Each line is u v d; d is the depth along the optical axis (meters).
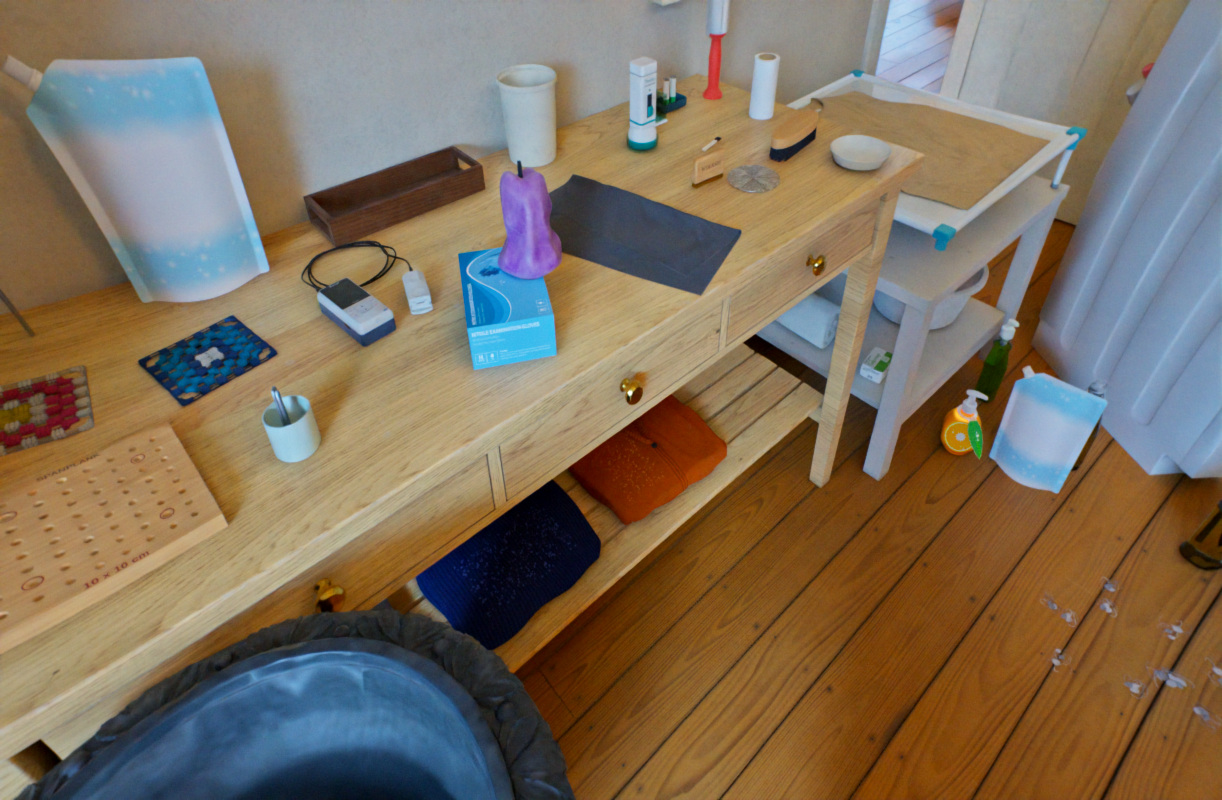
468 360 0.931
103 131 0.914
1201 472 1.742
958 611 1.570
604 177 1.327
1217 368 1.683
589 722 1.399
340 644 0.649
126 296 1.045
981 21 2.810
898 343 1.641
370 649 0.646
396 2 1.190
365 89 1.210
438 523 0.878
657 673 1.469
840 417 1.711
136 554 0.693
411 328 0.984
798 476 1.860
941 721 1.397
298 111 1.152
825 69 2.140
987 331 2.026
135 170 0.938
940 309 1.967
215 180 0.992
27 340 0.967
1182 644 1.526
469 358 0.934
